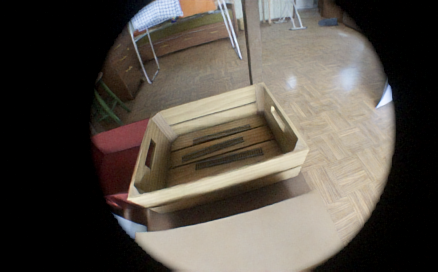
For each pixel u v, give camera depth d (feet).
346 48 4.948
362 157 2.018
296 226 0.642
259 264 0.555
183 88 4.306
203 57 5.978
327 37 5.995
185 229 0.696
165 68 5.889
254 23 1.299
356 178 1.828
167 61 6.545
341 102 2.918
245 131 1.644
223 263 0.574
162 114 1.448
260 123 1.697
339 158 2.086
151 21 3.487
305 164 2.119
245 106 1.660
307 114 2.819
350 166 1.965
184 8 4.493
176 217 1.119
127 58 4.262
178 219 1.107
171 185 1.309
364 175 1.828
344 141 2.270
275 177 1.097
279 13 9.240
